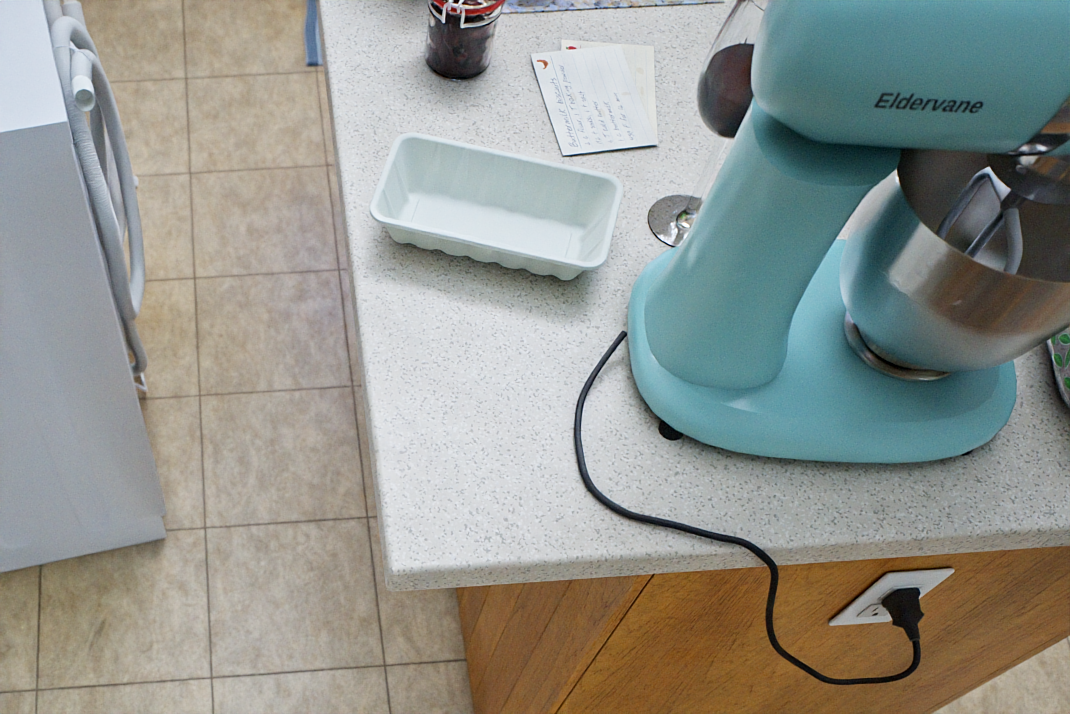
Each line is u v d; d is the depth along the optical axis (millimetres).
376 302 897
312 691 1740
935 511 814
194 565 1835
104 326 1321
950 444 806
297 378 1999
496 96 999
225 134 2262
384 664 1759
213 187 2199
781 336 789
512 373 867
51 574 1827
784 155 656
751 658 1119
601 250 866
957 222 818
